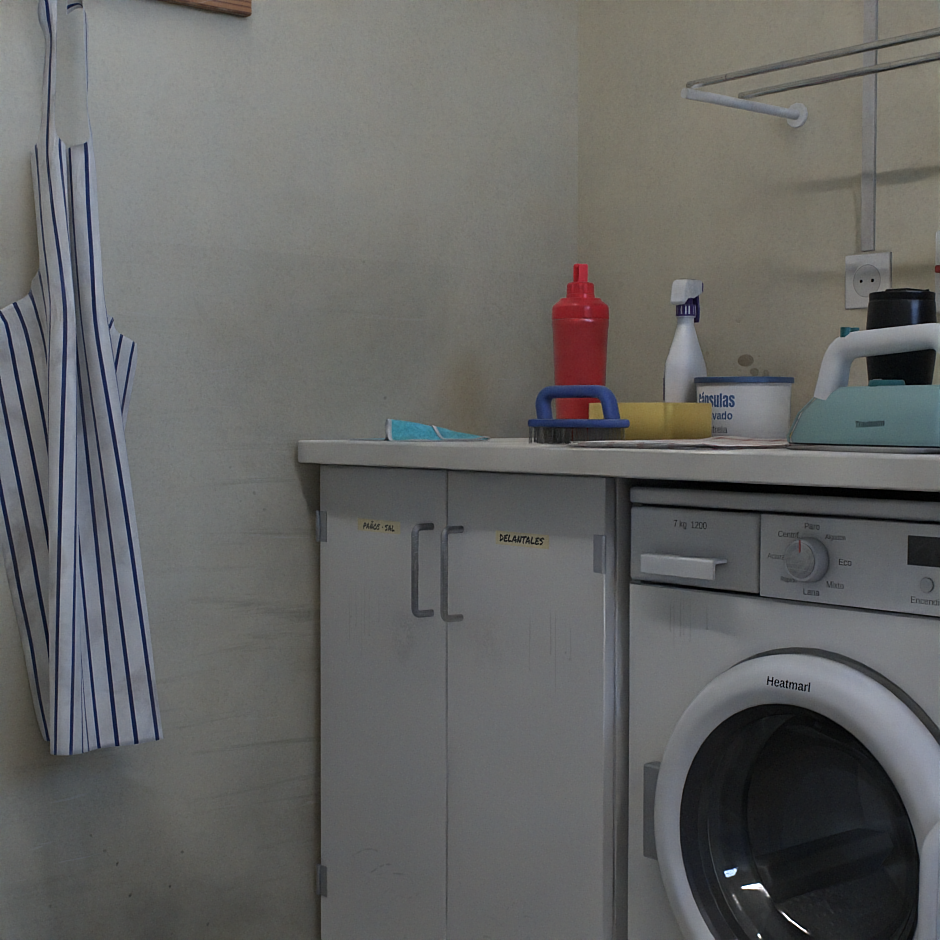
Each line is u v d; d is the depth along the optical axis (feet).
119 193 7.497
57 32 7.268
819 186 8.080
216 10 7.769
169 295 7.689
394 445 7.475
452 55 8.801
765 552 5.993
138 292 7.579
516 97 9.122
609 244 9.266
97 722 7.030
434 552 7.472
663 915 6.476
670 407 7.315
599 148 9.312
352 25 8.350
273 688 8.155
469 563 7.271
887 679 5.610
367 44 8.417
